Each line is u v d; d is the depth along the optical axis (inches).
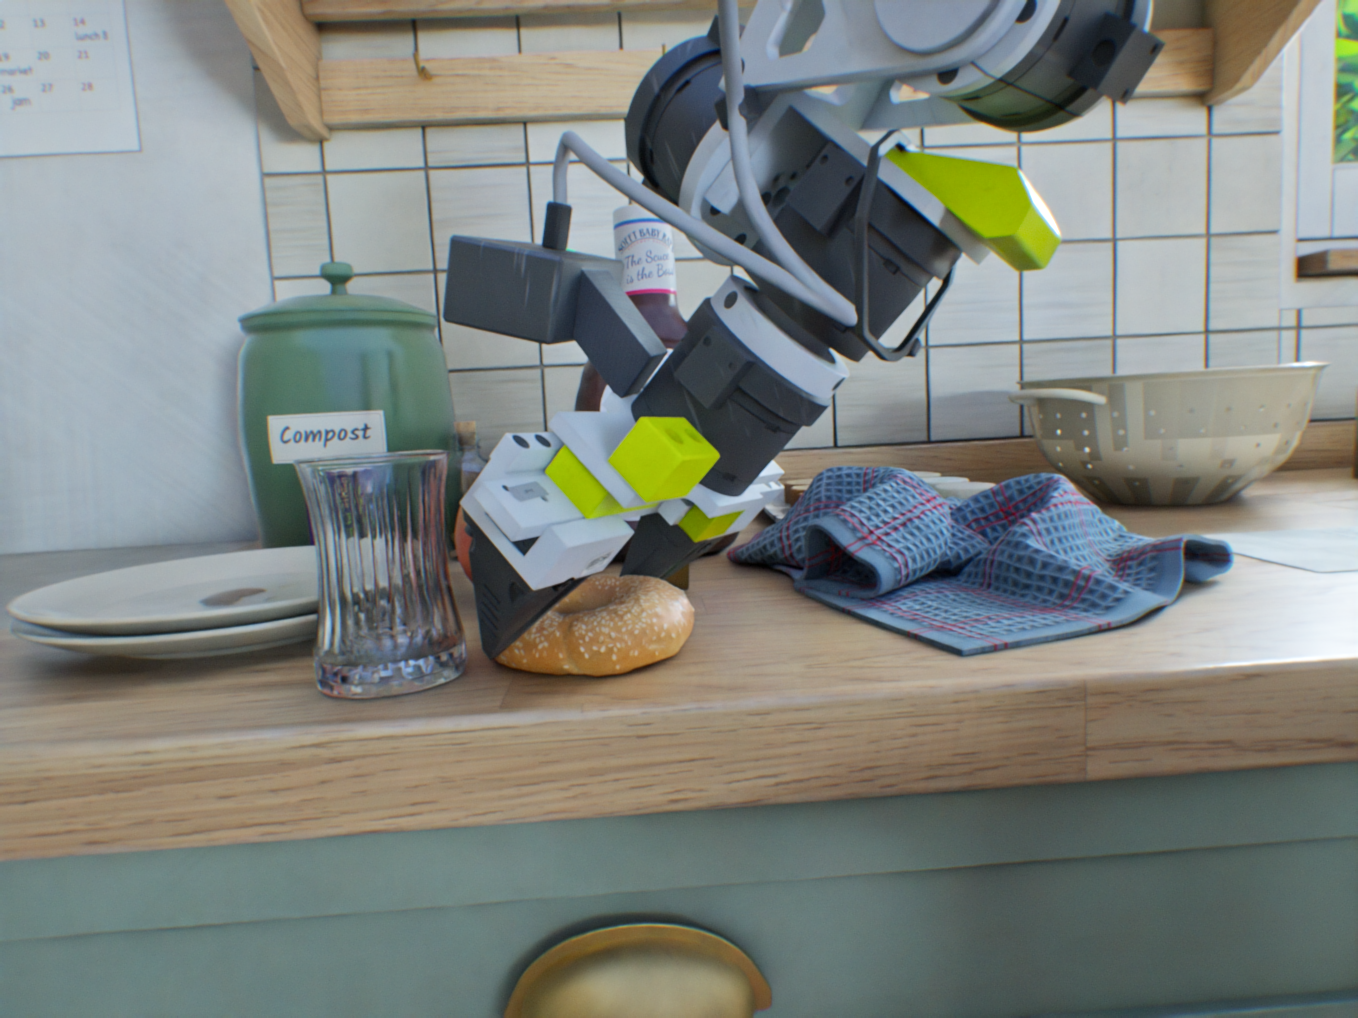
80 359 36.06
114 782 11.81
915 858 13.54
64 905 12.97
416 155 35.45
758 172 12.49
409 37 34.93
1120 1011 14.24
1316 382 27.10
